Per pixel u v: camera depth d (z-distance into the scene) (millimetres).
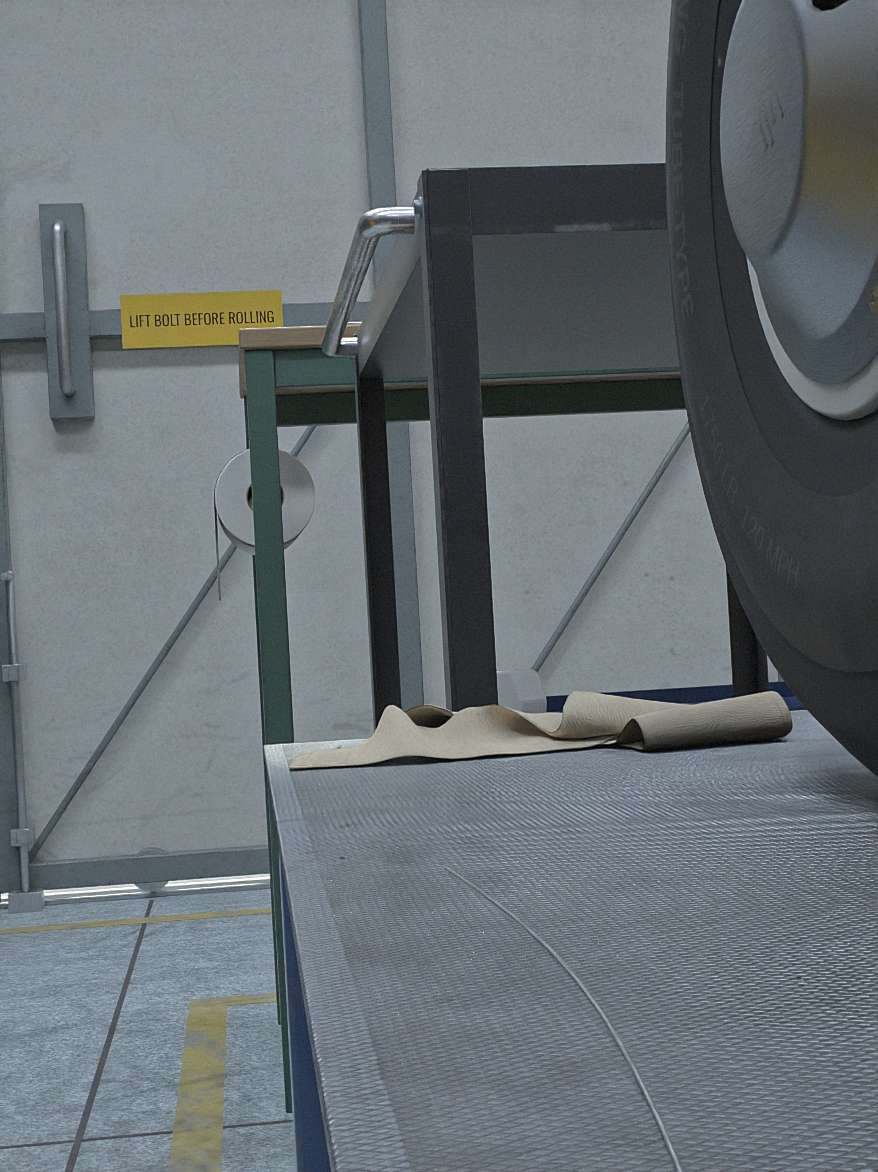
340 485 3129
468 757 764
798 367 537
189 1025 2085
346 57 3145
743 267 599
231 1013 2138
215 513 1871
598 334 1470
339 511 3127
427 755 760
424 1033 288
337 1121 242
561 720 818
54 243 2972
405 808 602
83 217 3052
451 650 1030
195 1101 1759
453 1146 228
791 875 422
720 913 378
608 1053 269
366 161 3146
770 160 489
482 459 1034
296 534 1796
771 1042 270
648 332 1475
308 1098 860
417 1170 219
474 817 567
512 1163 220
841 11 450
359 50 3148
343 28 3145
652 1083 252
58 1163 1586
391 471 3100
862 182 452
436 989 320
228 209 3113
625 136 3206
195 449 3098
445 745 817
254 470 1709
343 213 3139
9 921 2886
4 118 3068
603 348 1557
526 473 3171
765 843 476
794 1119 231
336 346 1558
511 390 2118
